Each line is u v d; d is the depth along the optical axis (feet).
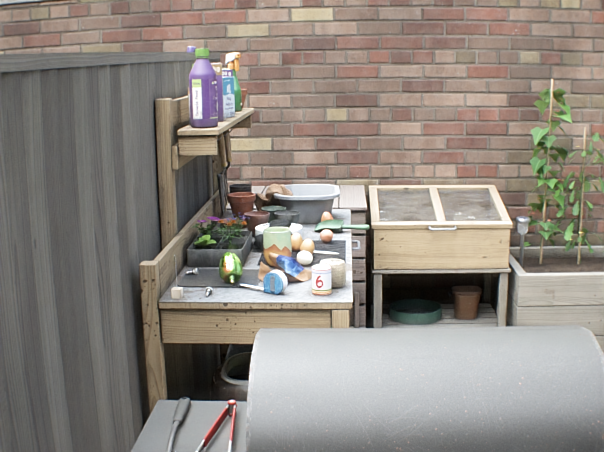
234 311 7.164
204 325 7.206
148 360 7.267
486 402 4.264
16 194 4.581
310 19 13.916
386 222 12.847
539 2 13.633
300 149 14.385
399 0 13.767
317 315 7.129
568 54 13.775
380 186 14.281
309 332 4.872
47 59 5.007
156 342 7.227
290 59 14.081
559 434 4.165
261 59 14.108
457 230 12.752
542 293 12.577
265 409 4.320
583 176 13.447
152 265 7.085
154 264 7.092
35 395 4.813
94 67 6.031
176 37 14.104
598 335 12.695
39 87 4.888
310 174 14.463
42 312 4.993
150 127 7.892
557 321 12.655
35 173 4.879
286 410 4.312
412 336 4.715
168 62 8.676
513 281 12.980
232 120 8.988
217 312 7.175
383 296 14.845
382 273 12.926
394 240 12.841
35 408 4.807
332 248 8.967
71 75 5.489
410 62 13.976
